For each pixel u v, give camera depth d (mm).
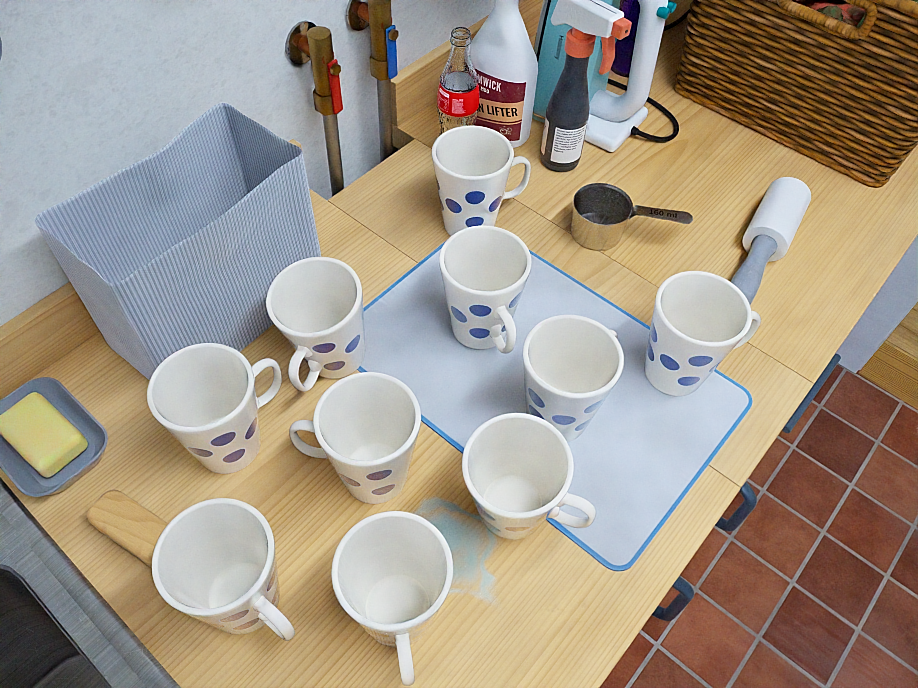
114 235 718
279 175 689
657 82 1088
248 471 716
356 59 902
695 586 1591
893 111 879
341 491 707
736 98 1013
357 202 929
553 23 842
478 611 646
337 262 714
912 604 1577
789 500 1709
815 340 824
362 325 729
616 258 886
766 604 1571
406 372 782
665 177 970
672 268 880
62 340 771
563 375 747
